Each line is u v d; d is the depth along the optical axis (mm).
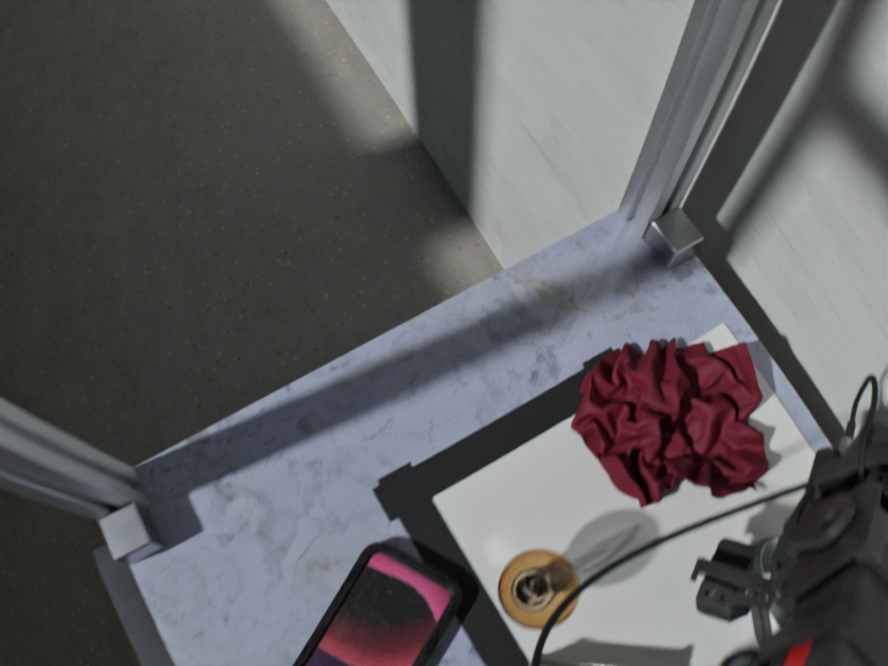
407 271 1537
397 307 1506
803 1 456
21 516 1357
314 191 1623
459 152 1436
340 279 1536
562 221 1114
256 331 1497
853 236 530
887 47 401
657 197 611
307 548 582
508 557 571
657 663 532
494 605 559
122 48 1840
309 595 567
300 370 1461
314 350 1476
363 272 1540
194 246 1582
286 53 1793
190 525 591
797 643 248
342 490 600
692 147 545
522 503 588
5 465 419
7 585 1301
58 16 1921
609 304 655
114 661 1245
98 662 1243
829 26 444
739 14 401
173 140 1700
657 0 626
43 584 1303
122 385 1461
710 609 474
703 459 592
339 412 626
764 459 570
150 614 565
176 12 1883
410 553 578
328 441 616
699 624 541
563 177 1032
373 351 646
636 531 574
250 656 548
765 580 450
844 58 447
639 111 758
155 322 1514
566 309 655
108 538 553
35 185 1674
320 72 1762
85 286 1555
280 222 1595
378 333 1486
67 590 1298
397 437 615
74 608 1284
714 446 597
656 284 661
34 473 431
